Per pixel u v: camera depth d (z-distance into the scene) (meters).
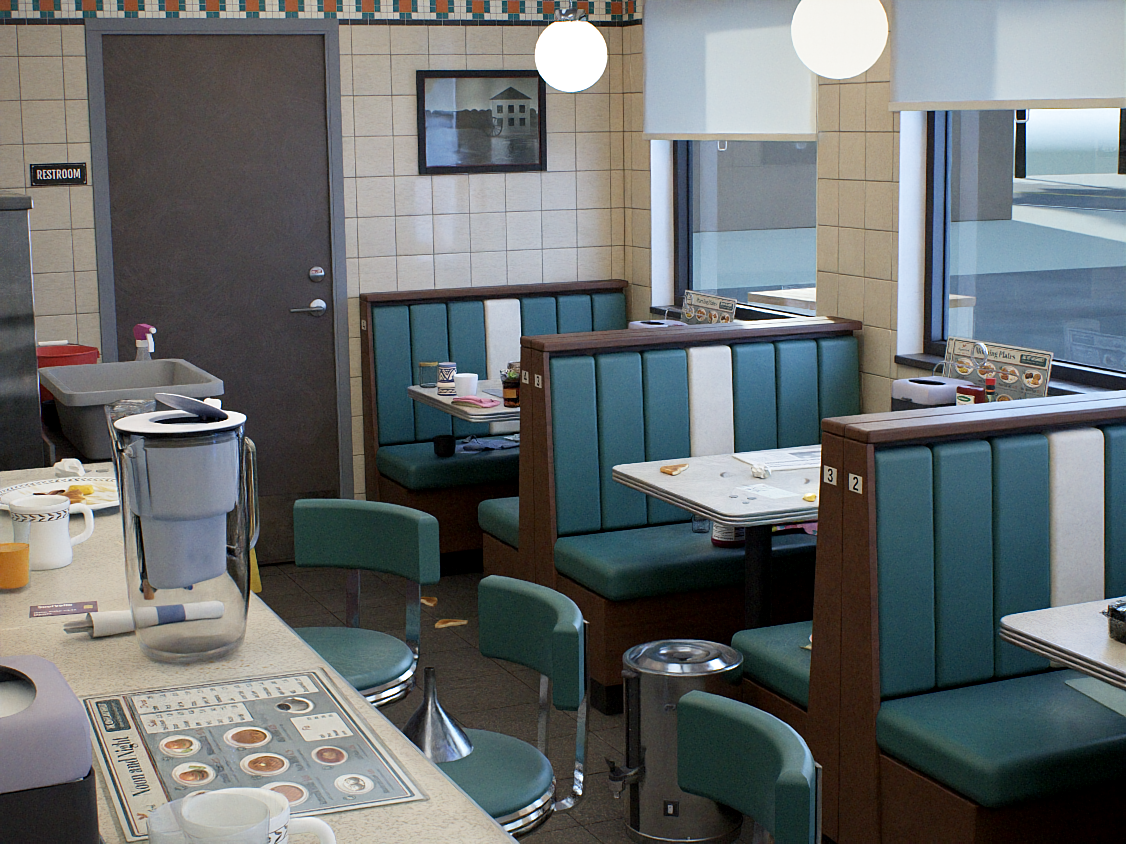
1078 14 4.670
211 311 6.715
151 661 2.055
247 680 1.974
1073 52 4.702
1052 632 3.293
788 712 4.143
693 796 4.145
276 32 6.644
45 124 6.360
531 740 4.953
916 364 5.493
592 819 4.383
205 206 6.648
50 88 6.349
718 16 6.437
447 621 6.105
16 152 6.334
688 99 6.699
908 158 5.519
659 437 5.470
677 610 5.152
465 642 5.898
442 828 1.556
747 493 4.562
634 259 7.282
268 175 6.727
